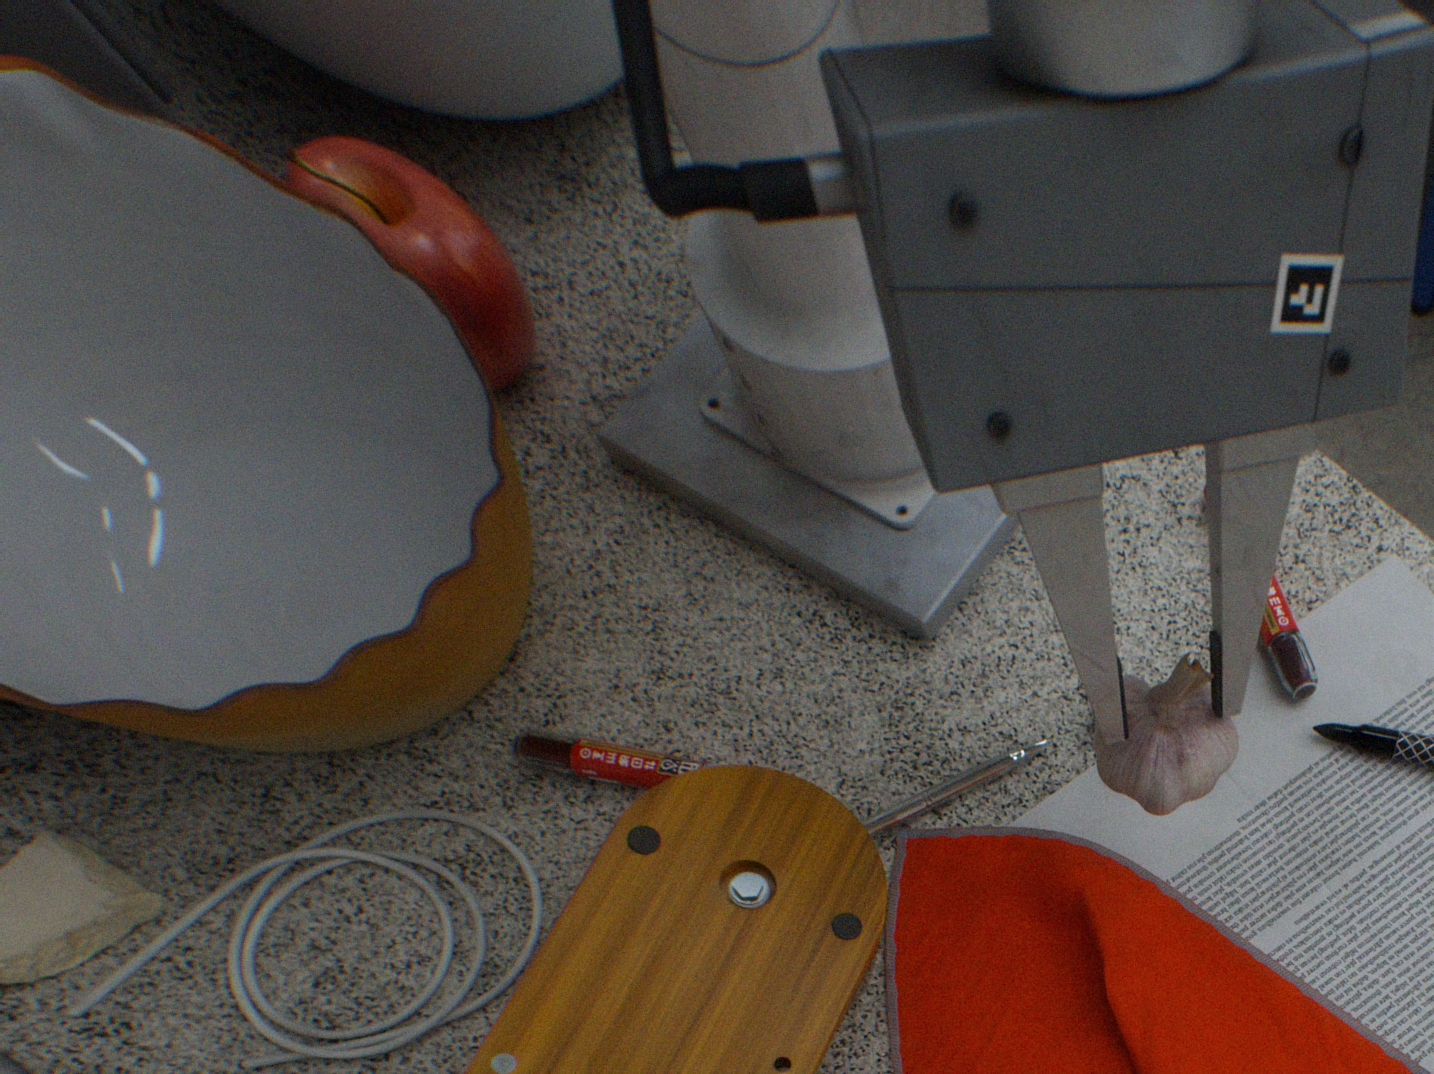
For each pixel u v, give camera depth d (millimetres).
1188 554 626
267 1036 546
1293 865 581
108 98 576
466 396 561
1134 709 448
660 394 624
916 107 279
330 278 558
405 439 604
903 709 601
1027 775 593
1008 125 278
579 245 666
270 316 578
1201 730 447
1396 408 1734
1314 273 320
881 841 583
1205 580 622
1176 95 284
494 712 597
